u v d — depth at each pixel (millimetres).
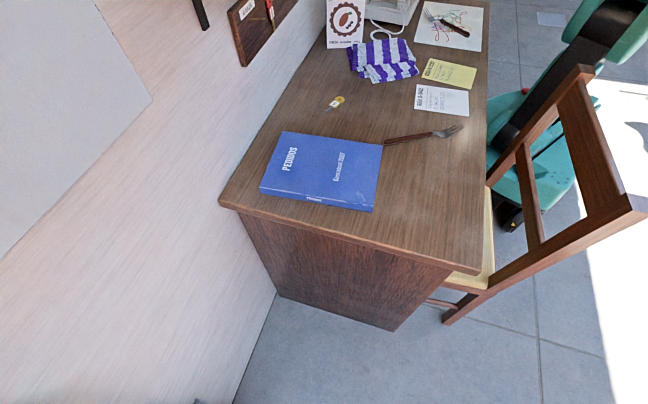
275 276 1045
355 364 1137
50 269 334
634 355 1135
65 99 180
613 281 1286
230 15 512
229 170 659
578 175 597
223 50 531
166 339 584
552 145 1209
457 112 760
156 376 582
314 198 608
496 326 1200
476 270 538
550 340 1167
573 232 563
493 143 1224
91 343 413
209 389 850
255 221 709
